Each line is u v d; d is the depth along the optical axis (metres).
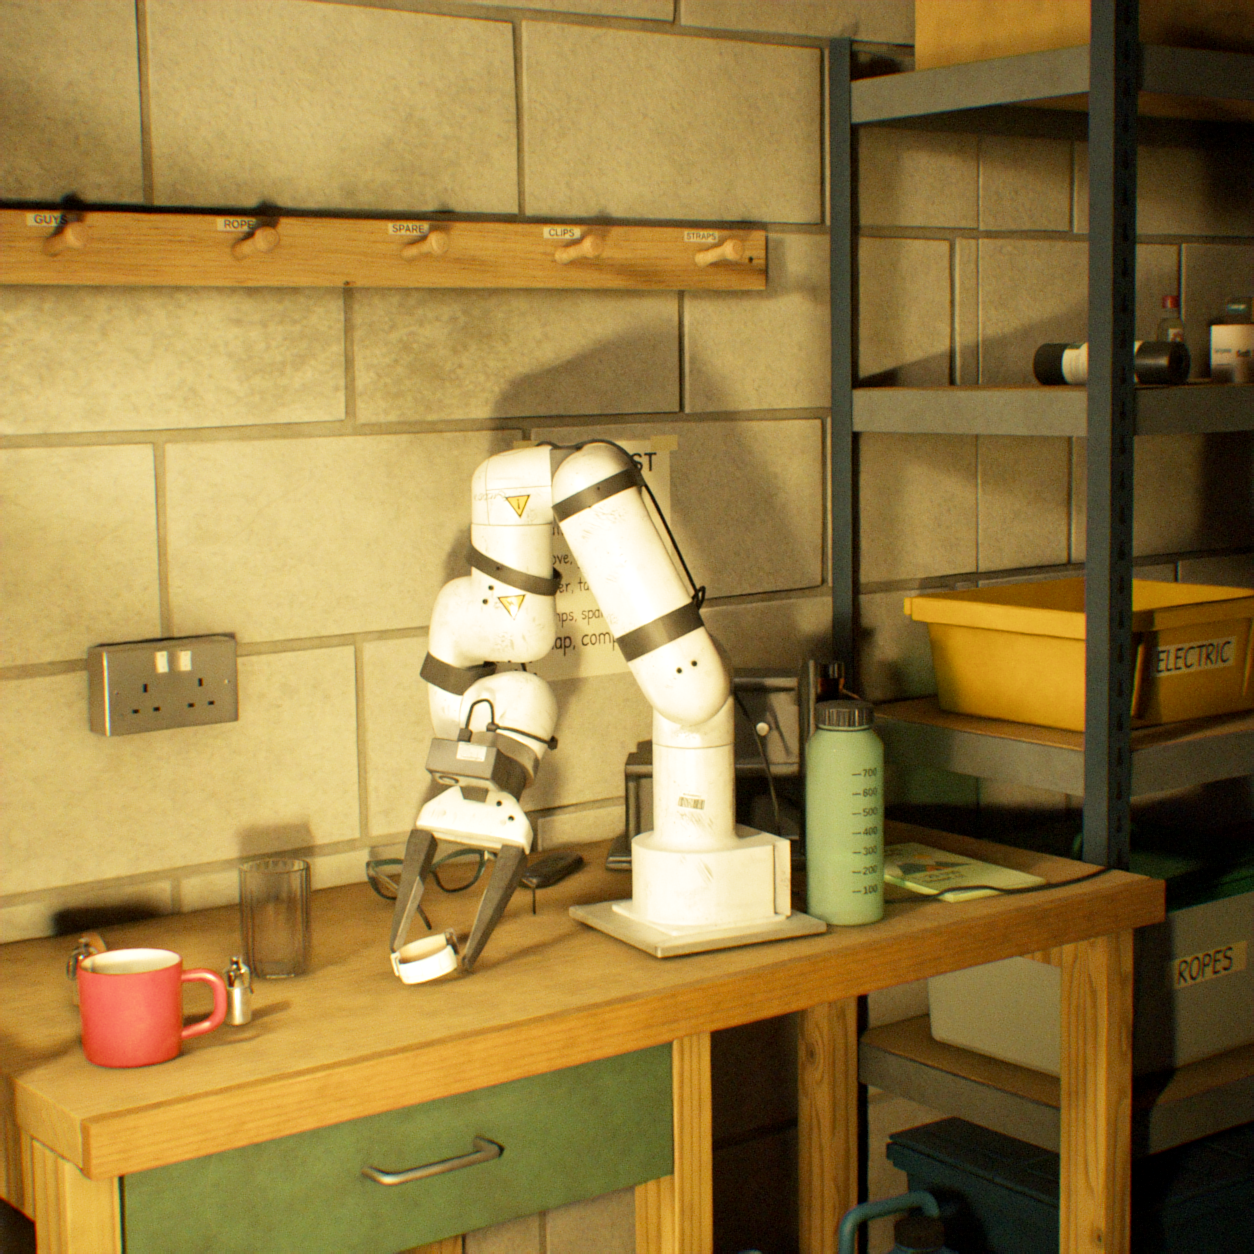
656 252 2.610
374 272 2.389
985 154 2.948
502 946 2.179
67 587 2.236
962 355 2.954
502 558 2.170
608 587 2.071
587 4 2.552
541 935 2.219
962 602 2.726
